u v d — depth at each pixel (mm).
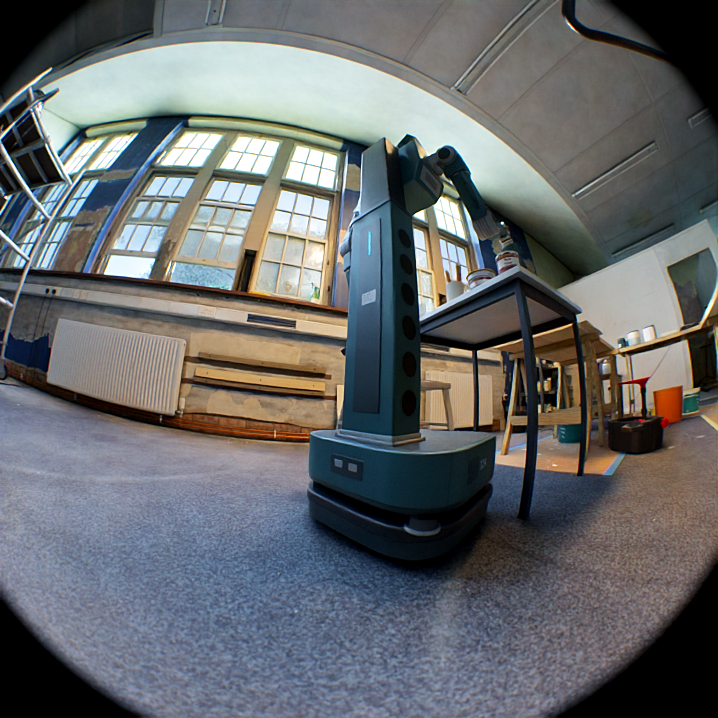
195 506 499
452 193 3724
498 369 2916
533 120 1467
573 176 1935
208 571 259
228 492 660
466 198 758
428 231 3308
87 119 1250
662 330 1546
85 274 1416
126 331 1477
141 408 1413
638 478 359
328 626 184
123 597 107
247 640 130
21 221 1021
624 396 2106
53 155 646
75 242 1414
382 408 508
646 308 1831
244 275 2321
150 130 1934
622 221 2158
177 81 1330
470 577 274
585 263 4168
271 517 543
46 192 1302
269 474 943
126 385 1400
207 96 1803
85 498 284
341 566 351
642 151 839
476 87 1348
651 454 466
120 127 1787
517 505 548
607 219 2310
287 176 2688
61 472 311
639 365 1920
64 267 1336
